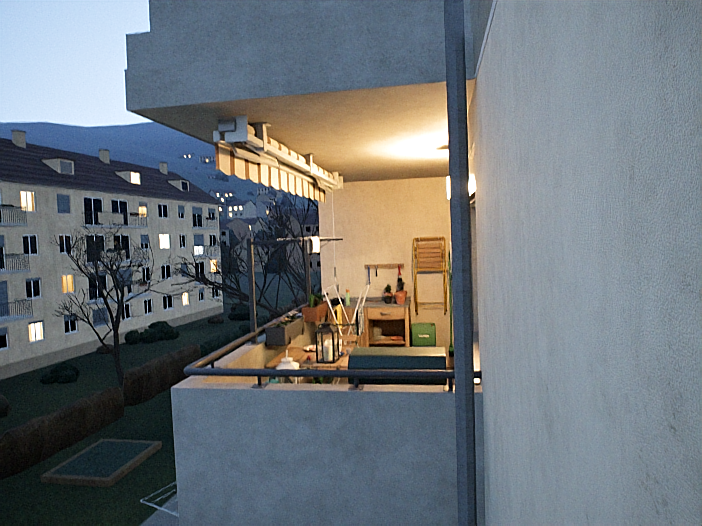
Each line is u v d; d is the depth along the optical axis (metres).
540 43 0.983
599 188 0.663
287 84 2.494
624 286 0.584
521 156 1.240
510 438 1.571
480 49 2.015
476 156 2.503
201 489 2.809
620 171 0.586
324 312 5.385
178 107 2.655
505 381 1.658
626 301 0.579
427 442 2.582
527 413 1.256
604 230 0.649
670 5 0.447
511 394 1.528
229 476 2.777
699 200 0.411
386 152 4.334
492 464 2.137
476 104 2.407
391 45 2.400
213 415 2.773
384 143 3.913
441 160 4.912
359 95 2.566
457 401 2.344
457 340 2.319
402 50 2.392
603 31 0.624
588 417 0.739
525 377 1.274
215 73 2.554
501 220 1.648
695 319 0.423
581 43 0.717
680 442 0.454
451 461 2.566
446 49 2.280
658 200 0.488
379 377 2.651
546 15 0.923
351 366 2.908
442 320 6.421
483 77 2.052
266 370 2.756
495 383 1.953
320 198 5.515
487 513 2.420
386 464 2.624
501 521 1.854
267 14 2.597
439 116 3.083
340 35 2.450
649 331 0.518
